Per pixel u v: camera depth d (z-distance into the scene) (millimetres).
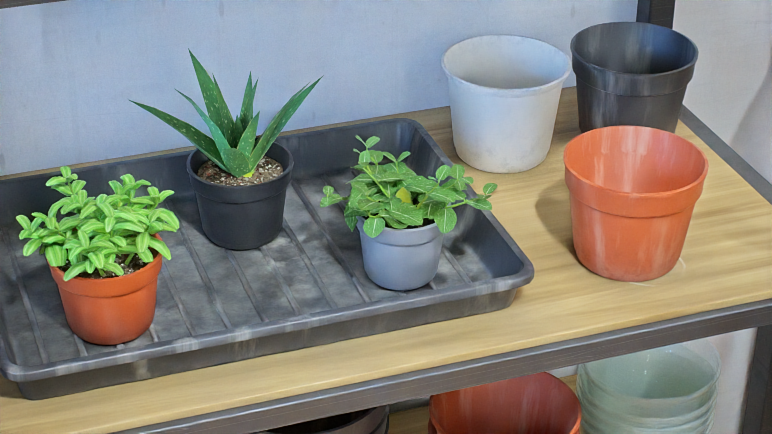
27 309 1400
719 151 1673
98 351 1354
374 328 1374
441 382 1358
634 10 1780
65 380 1294
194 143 1457
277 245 1494
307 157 1597
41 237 1328
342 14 1665
